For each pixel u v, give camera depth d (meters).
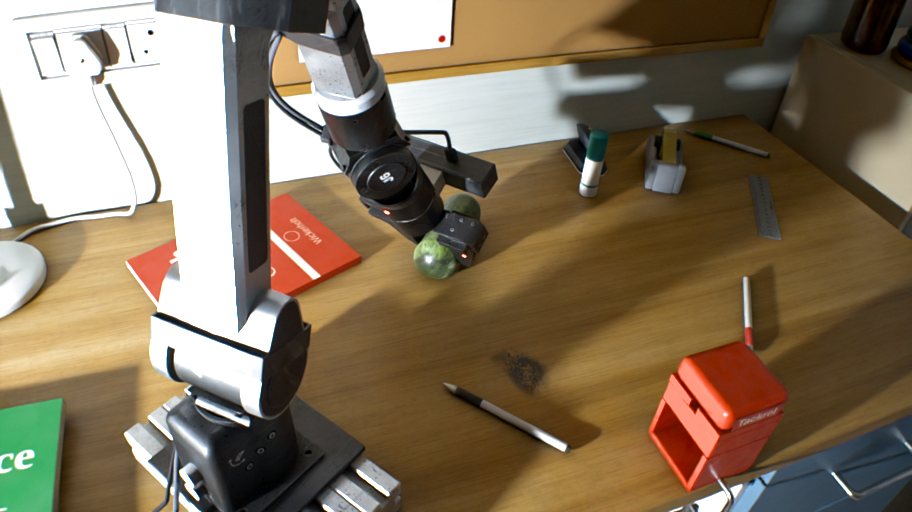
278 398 0.449
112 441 0.595
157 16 0.343
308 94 0.866
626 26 0.955
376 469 0.544
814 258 0.852
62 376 0.649
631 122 1.090
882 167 0.994
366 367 0.680
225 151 0.361
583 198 0.933
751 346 0.713
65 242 0.809
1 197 0.803
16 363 0.657
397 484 0.534
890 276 0.830
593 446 0.617
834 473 0.753
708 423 0.535
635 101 1.065
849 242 0.883
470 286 0.782
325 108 0.507
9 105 0.740
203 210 0.387
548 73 0.974
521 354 0.703
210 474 0.464
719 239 0.874
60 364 0.660
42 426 0.577
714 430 0.529
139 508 0.546
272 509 0.505
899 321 0.764
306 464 0.533
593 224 0.886
